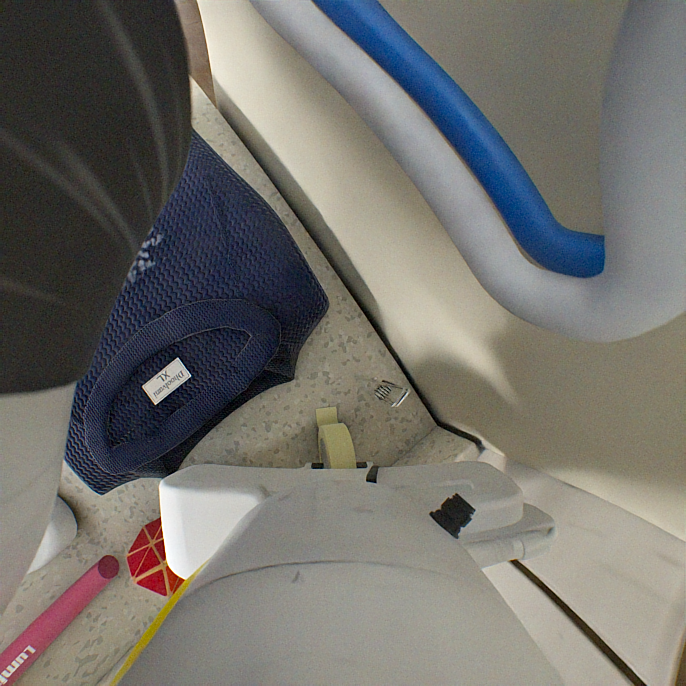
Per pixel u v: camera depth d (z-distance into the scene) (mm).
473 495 114
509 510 103
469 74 65
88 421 163
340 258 249
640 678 80
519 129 65
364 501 68
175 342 188
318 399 250
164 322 185
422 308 182
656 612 85
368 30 54
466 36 58
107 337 178
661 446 76
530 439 151
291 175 226
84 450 165
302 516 61
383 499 71
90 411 164
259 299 202
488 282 55
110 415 171
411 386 268
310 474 164
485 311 131
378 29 53
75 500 195
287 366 232
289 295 208
